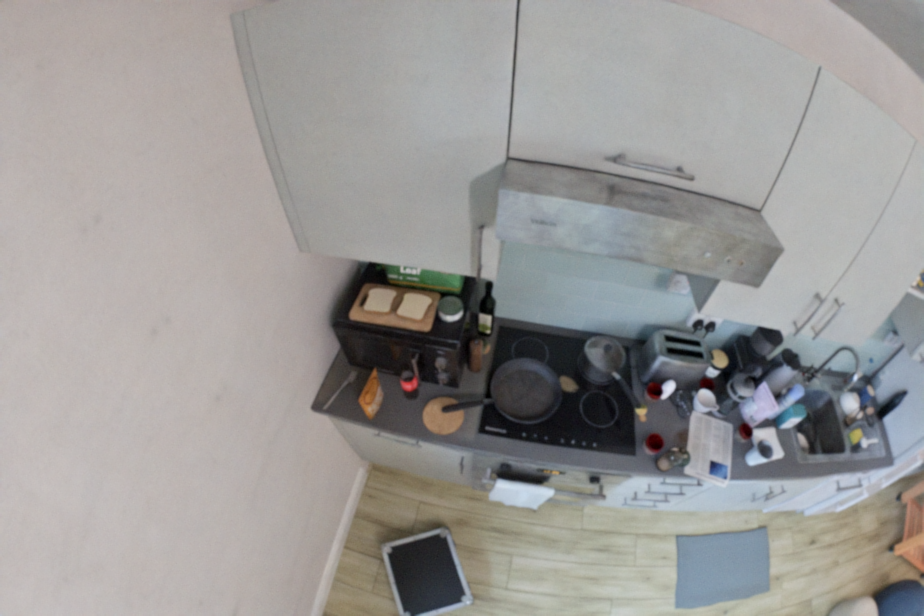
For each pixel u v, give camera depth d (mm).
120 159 396
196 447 675
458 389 1311
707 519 1658
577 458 1127
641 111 559
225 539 752
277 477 1036
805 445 1170
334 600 1396
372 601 1416
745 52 412
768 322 842
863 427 1064
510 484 1230
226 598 705
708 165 593
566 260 1249
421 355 1172
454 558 1469
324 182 826
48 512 233
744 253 569
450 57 561
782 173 545
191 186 585
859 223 533
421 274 1208
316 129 716
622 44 479
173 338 601
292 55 585
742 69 437
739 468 1050
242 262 796
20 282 233
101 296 411
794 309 781
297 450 1163
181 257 598
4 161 155
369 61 585
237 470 831
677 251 609
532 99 594
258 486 929
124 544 404
